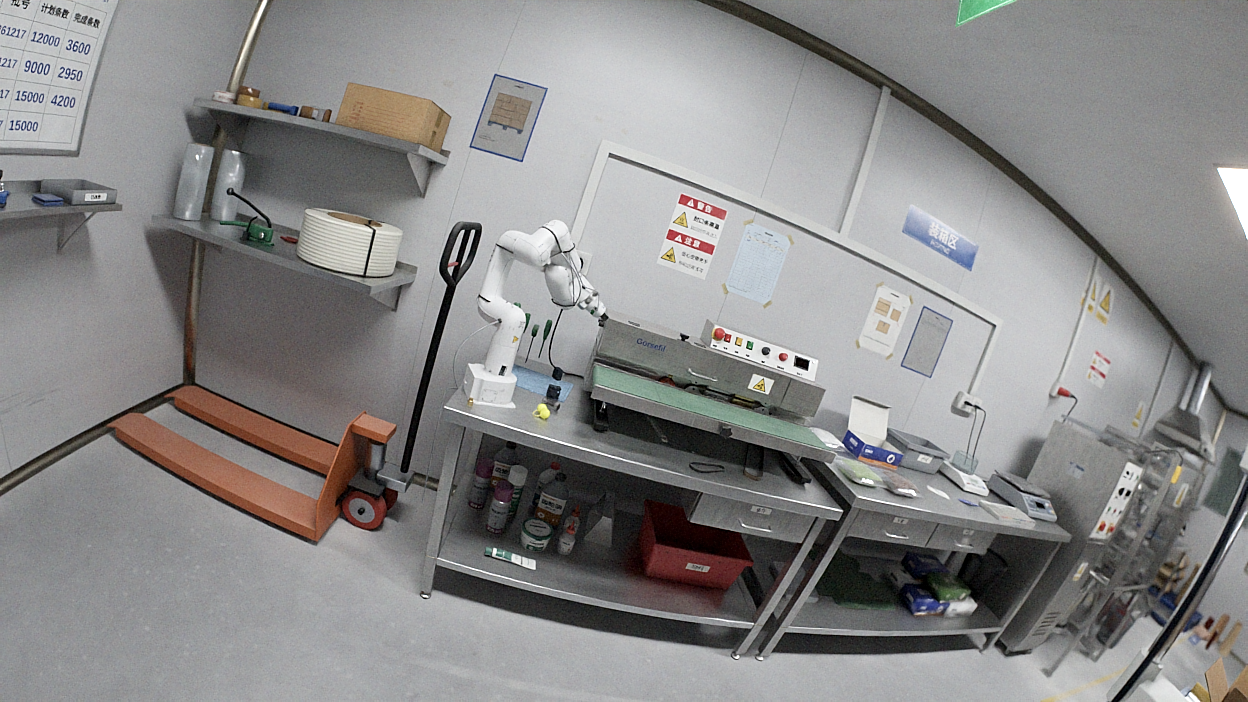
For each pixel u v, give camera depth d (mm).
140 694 567
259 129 1586
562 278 1367
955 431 2163
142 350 1438
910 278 1916
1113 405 2278
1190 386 2389
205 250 1684
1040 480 1985
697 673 1430
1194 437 1986
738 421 1447
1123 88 826
